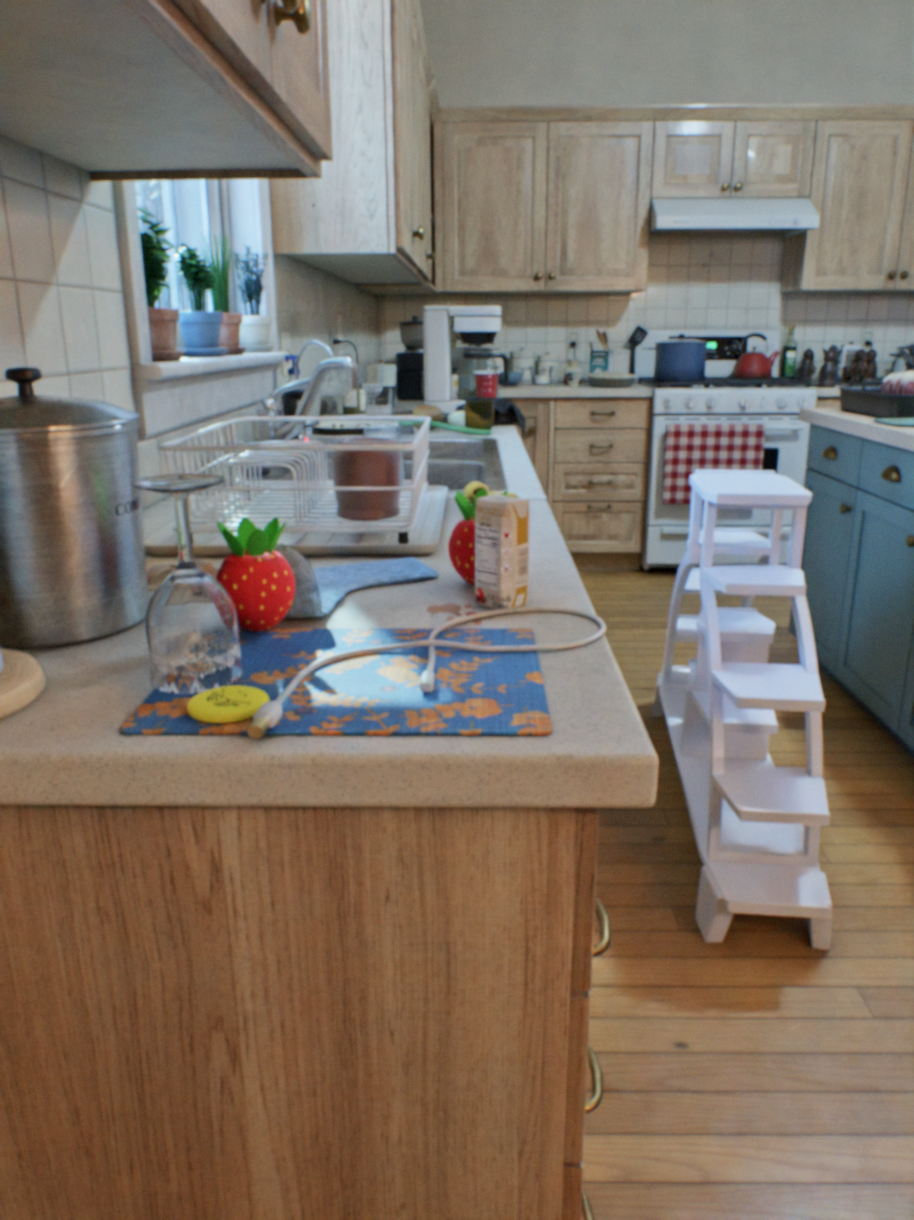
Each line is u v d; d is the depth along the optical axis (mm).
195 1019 648
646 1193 1284
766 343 4639
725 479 2205
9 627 761
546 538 1178
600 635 791
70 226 1160
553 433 4415
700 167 4319
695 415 4344
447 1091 663
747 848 1884
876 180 4321
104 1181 695
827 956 1774
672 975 1725
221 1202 699
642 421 4391
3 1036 656
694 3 4404
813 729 1857
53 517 742
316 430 2521
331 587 925
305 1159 685
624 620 3862
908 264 4427
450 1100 666
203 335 1721
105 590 787
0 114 898
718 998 1664
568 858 612
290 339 2555
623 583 4432
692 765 2297
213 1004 644
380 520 1155
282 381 2449
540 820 597
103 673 716
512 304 4818
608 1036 1576
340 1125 674
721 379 4677
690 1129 1388
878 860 2096
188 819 601
